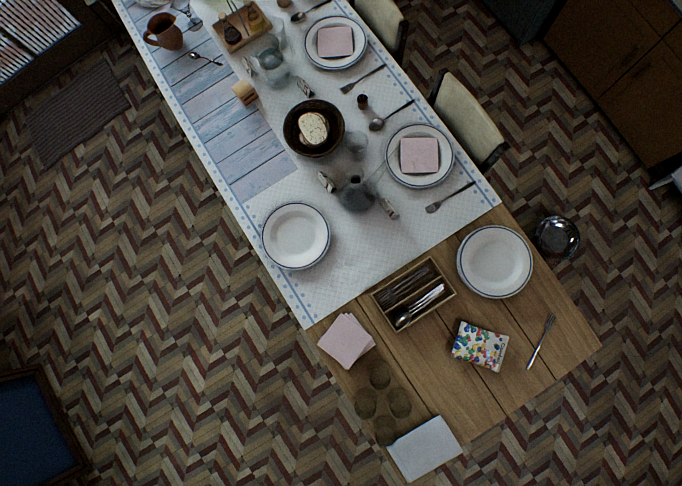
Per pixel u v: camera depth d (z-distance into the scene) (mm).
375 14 1387
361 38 1414
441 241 1303
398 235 1311
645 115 1790
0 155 2284
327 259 1310
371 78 1407
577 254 2006
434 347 1250
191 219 2142
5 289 2137
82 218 2180
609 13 1630
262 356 2005
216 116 1414
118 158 2226
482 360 1196
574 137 2107
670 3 1324
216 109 1419
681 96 1543
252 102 1415
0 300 2128
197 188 2169
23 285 2135
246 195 1360
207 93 1431
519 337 1241
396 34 1343
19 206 2217
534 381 1216
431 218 1315
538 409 1894
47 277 2134
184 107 1427
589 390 1893
